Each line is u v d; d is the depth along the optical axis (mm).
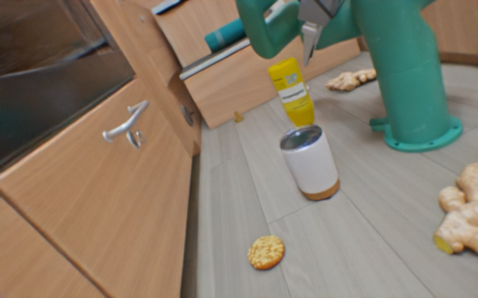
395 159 520
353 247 406
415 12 410
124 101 512
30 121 269
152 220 403
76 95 367
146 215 393
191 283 492
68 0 579
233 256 501
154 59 906
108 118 422
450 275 322
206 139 1098
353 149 606
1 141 229
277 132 855
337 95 882
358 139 629
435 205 404
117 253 297
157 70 889
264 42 653
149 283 325
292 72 652
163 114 722
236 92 1116
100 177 332
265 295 406
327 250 422
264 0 588
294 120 716
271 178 658
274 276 426
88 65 442
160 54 1045
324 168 484
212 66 1067
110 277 271
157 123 635
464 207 350
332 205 496
